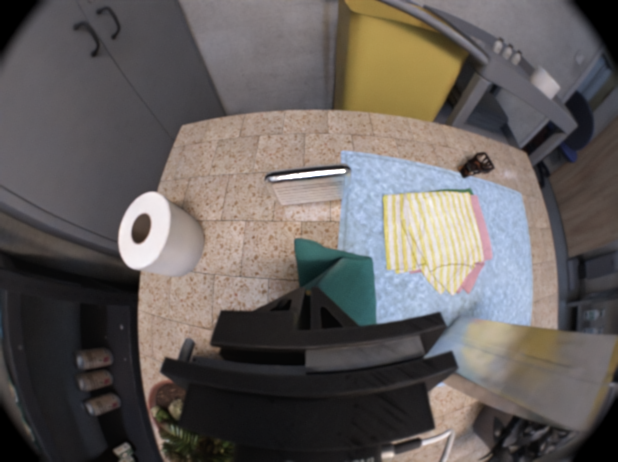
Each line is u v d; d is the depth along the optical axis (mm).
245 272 292
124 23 201
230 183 336
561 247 876
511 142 561
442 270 259
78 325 427
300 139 356
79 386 215
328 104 1054
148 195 232
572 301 692
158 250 208
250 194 328
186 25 463
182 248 248
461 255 251
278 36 639
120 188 418
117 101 327
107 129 325
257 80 889
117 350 411
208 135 376
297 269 282
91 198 315
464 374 140
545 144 346
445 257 255
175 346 258
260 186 331
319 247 287
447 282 259
